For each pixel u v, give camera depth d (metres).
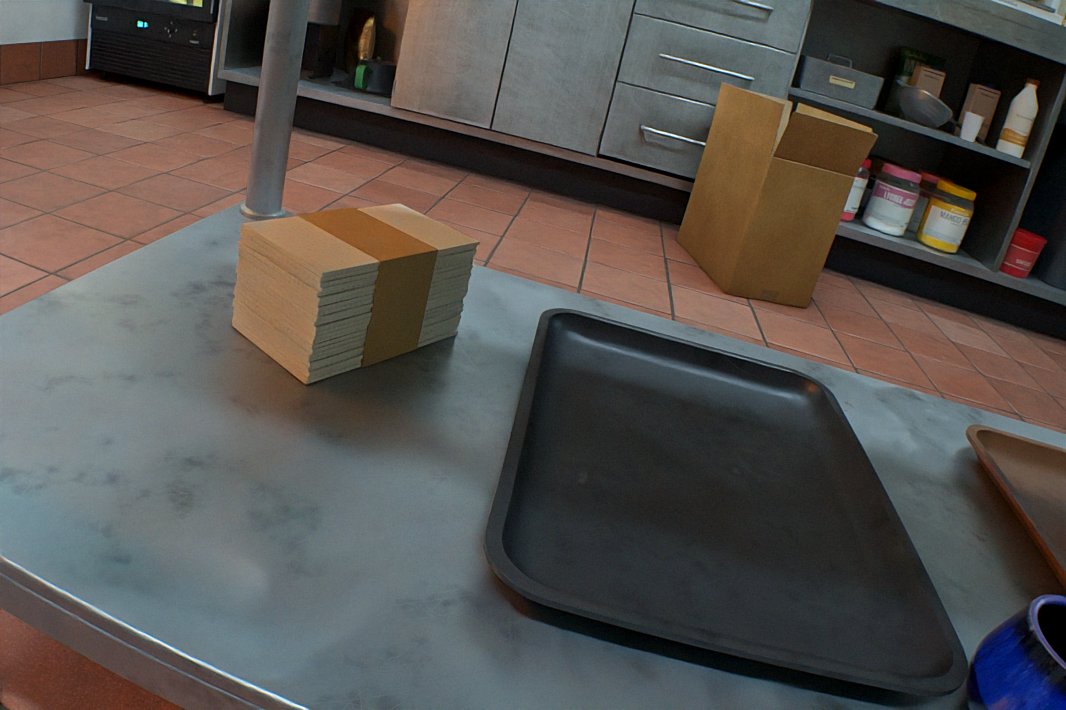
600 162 2.133
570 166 2.215
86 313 0.518
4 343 0.457
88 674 0.499
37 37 2.458
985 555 0.405
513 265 1.549
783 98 1.889
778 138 1.863
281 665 0.277
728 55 1.904
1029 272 1.966
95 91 2.495
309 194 1.768
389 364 0.534
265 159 0.751
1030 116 1.703
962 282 1.916
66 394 0.421
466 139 2.293
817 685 0.297
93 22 2.601
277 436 0.427
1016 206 1.765
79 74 2.738
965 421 0.600
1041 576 0.386
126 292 0.561
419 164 2.265
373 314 0.506
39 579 0.290
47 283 1.087
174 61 2.551
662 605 0.338
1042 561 0.402
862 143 1.458
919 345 1.547
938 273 1.935
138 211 1.452
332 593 0.320
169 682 0.280
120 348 0.483
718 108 1.824
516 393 0.526
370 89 2.478
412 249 0.522
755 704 0.285
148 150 1.886
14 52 2.367
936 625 0.315
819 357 1.373
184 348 0.500
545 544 0.372
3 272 1.092
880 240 1.927
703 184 1.858
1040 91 1.728
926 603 0.331
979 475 0.506
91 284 0.562
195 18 2.419
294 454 0.414
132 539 0.325
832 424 0.524
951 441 0.557
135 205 1.482
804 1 1.792
